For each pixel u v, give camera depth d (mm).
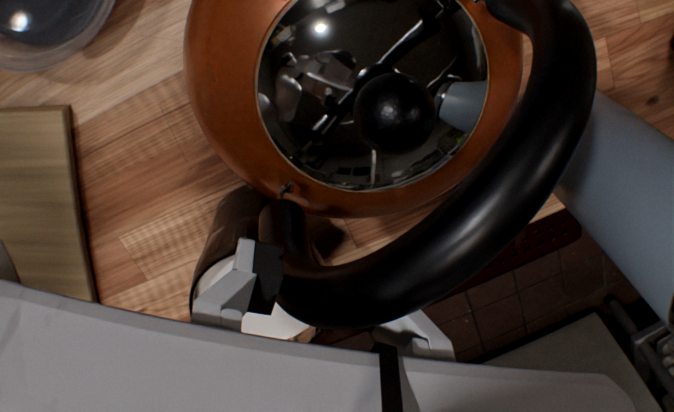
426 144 254
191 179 378
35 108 327
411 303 144
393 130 203
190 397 114
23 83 323
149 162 367
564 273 1678
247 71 240
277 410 119
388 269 143
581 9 352
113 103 342
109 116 346
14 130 324
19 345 107
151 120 353
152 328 125
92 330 118
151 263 408
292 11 224
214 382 119
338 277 157
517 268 1634
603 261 1683
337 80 229
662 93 394
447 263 135
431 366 144
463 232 133
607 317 1827
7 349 104
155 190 378
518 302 1707
